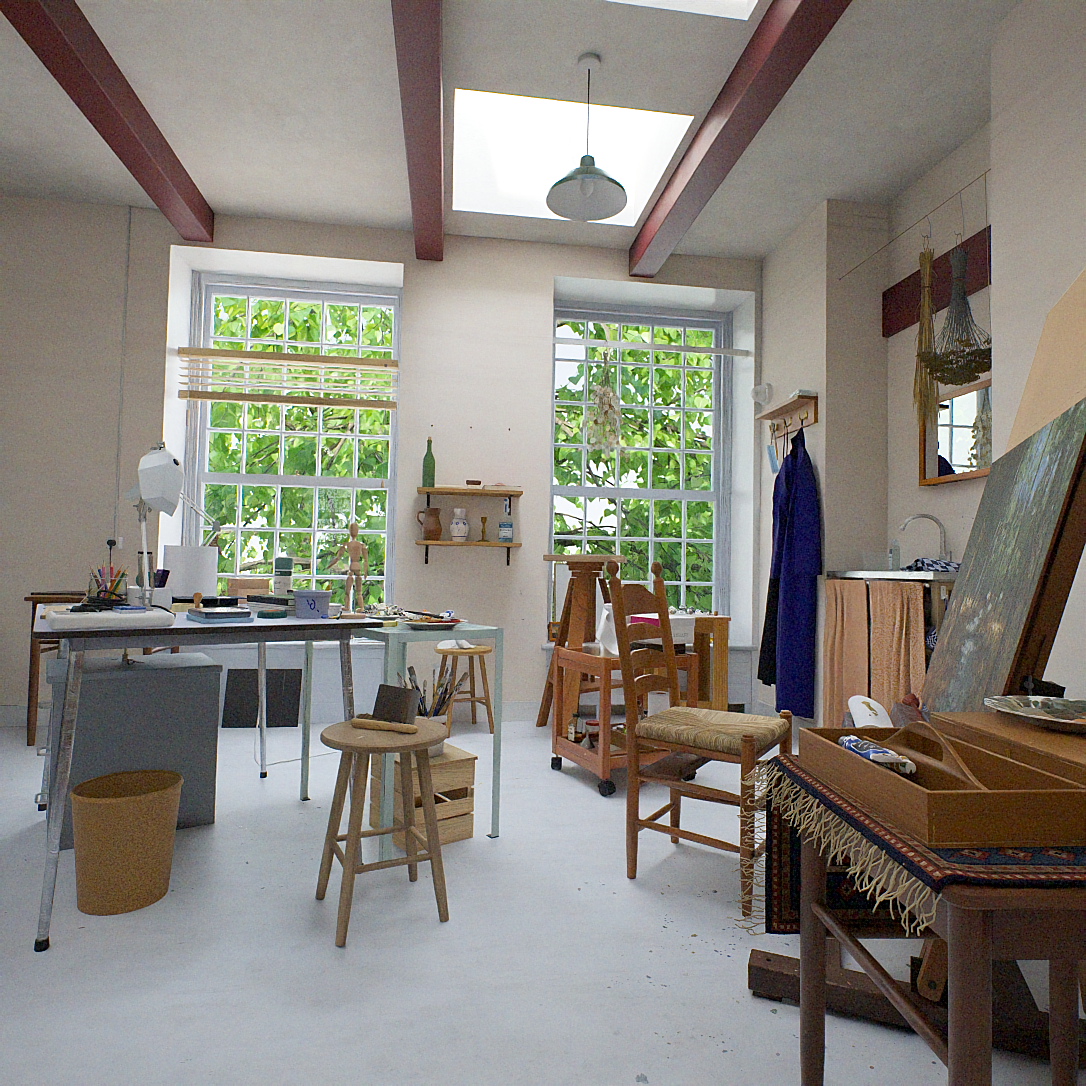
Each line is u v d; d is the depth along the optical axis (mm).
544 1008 1448
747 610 4470
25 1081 1217
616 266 4359
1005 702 1183
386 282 4453
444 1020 1404
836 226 3734
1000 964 1535
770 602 3939
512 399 4237
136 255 3960
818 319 3784
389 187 3708
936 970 1377
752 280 4485
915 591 2746
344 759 1882
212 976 1537
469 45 2688
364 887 1976
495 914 1837
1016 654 1260
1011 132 2461
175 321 4083
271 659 3972
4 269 3860
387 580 4478
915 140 3218
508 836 2372
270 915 1808
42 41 2480
